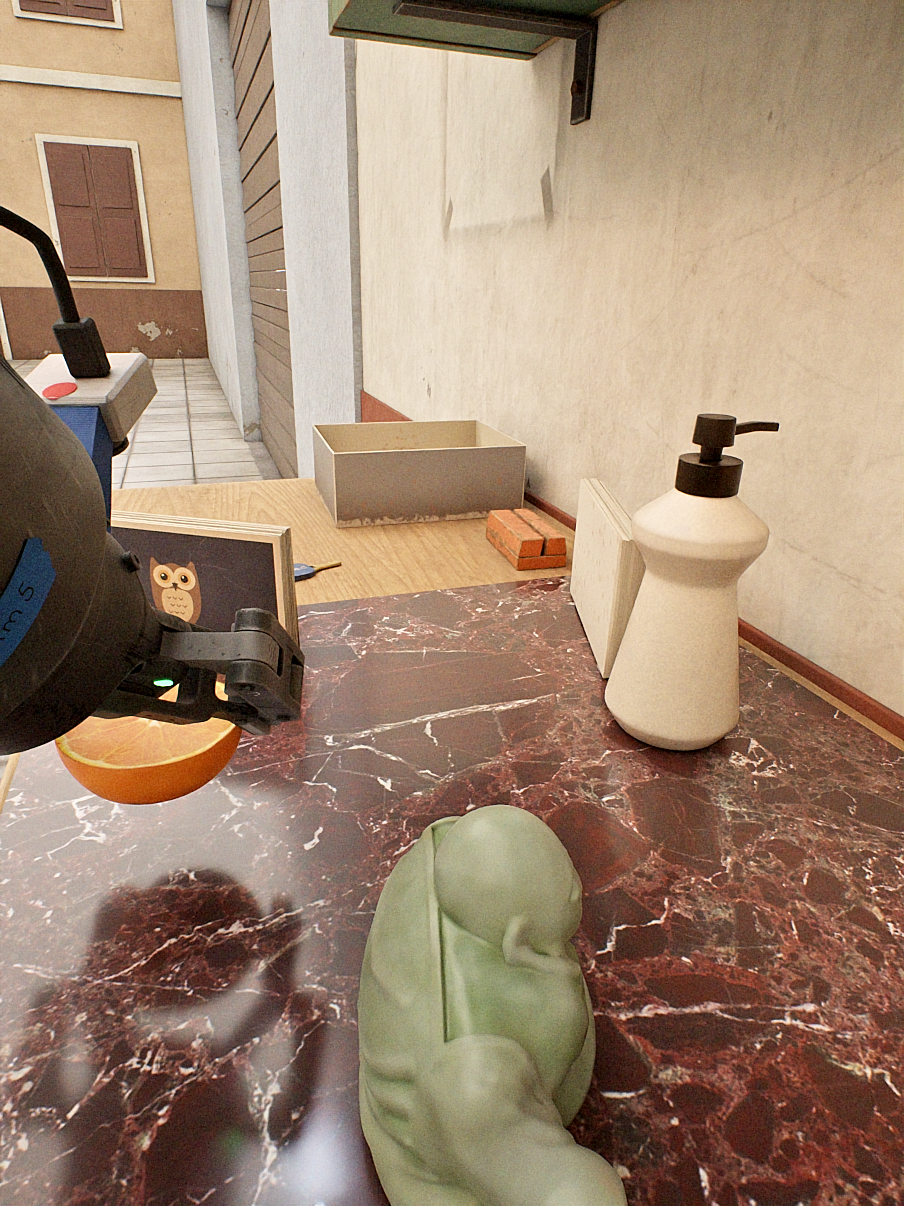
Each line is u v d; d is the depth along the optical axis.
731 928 0.290
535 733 0.414
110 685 0.203
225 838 0.331
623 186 0.627
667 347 0.595
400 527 0.763
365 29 0.677
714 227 0.528
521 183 0.805
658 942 0.283
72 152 9.426
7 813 0.343
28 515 0.139
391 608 0.568
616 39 0.614
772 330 0.487
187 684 0.264
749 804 0.361
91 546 0.161
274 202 3.435
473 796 0.362
